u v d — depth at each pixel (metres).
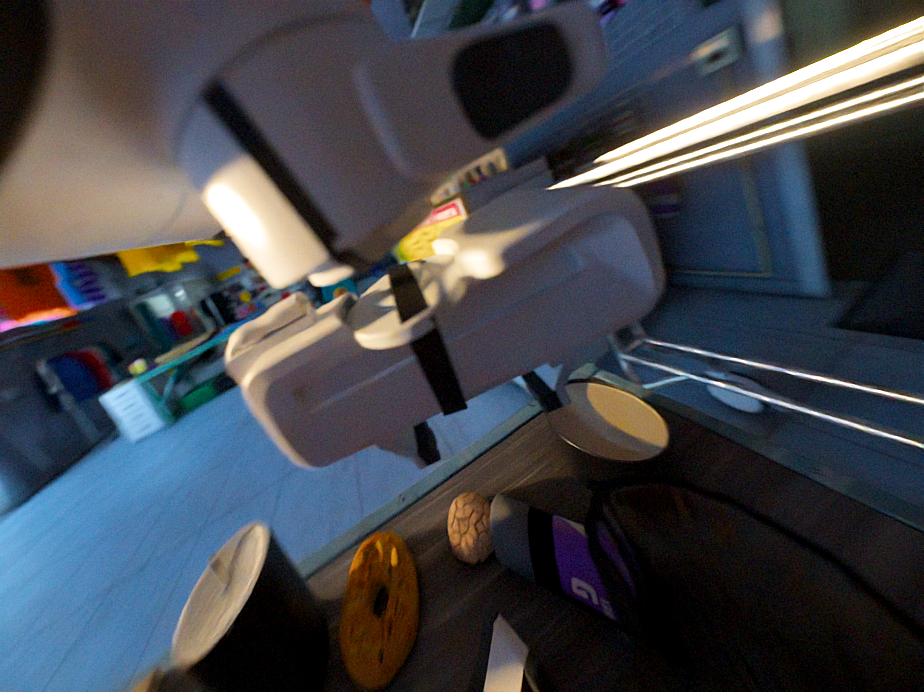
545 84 0.055
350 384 0.102
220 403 2.516
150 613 0.854
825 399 0.608
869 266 0.865
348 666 0.181
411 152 0.052
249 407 2.110
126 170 0.068
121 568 1.095
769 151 0.809
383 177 0.052
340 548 0.272
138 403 2.474
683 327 0.977
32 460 2.569
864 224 1.041
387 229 0.067
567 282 0.087
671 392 0.781
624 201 0.071
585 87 0.056
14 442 2.511
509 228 0.077
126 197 0.074
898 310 0.703
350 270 0.070
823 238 1.071
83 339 3.575
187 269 5.675
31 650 0.915
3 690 0.822
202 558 0.967
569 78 0.054
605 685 0.142
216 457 1.606
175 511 1.293
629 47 0.991
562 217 0.070
